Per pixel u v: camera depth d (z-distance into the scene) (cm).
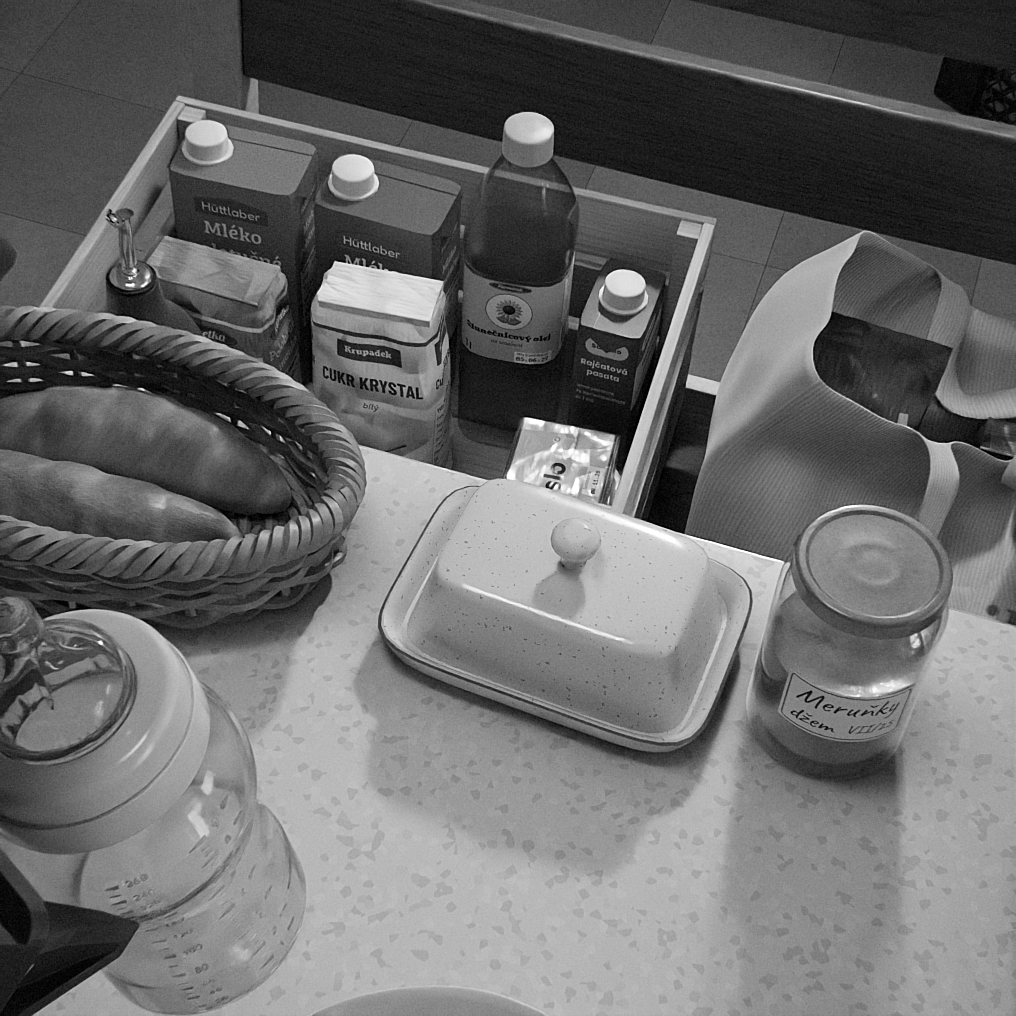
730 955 78.1
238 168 123.7
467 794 82.5
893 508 116.3
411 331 116.6
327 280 117.9
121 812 44.7
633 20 250.3
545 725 85.1
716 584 89.8
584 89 132.3
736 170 132.9
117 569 82.3
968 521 117.2
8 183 221.2
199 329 114.8
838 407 108.2
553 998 76.4
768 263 220.0
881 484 115.5
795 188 132.5
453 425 135.4
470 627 84.0
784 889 80.3
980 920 80.0
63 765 44.4
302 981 76.3
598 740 84.7
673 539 85.5
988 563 115.1
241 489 89.6
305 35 136.5
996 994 77.8
